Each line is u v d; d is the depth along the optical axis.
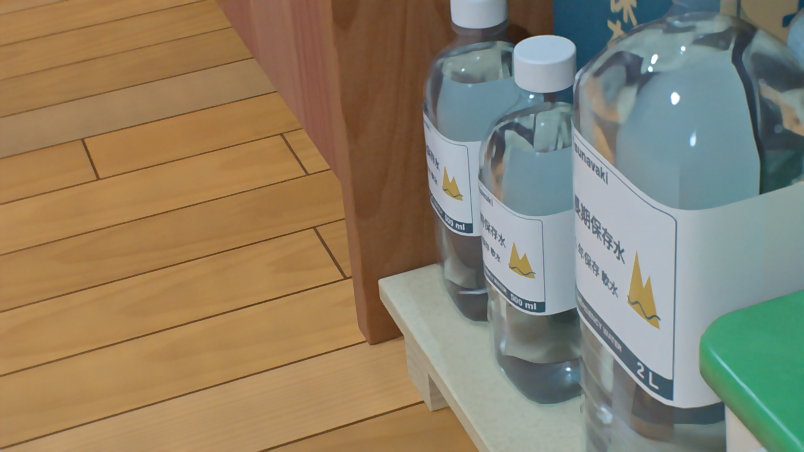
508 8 0.893
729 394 0.572
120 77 1.348
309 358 0.977
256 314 1.022
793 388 0.559
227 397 0.949
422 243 0.955
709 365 0.582
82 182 1.194
